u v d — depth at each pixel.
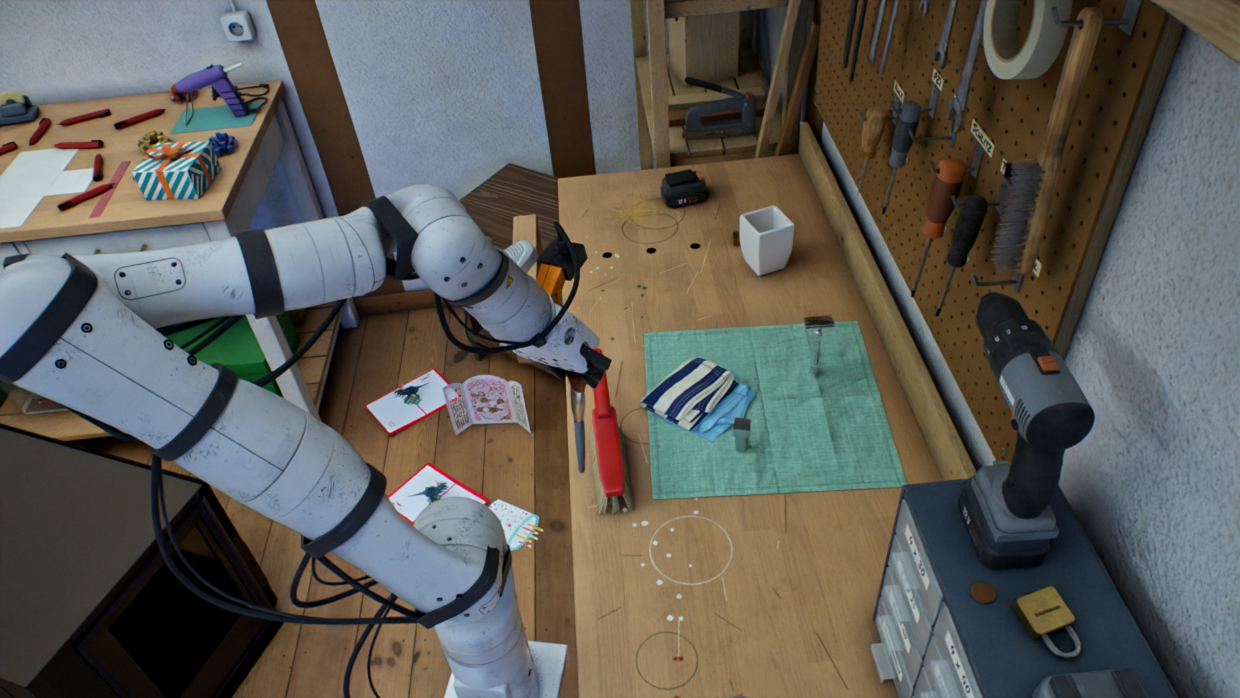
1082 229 0.838
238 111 2.297
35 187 2.119
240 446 0.700
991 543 0.829
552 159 2.706
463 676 0.980
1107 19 0.733
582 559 1.201
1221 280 0.690
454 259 0.774
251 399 0.710
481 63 2.491
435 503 0.892
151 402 0.657
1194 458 0.745
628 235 1.751
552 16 2.414
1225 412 0.701
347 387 2.785
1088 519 0.928
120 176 2.127
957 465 1.189
